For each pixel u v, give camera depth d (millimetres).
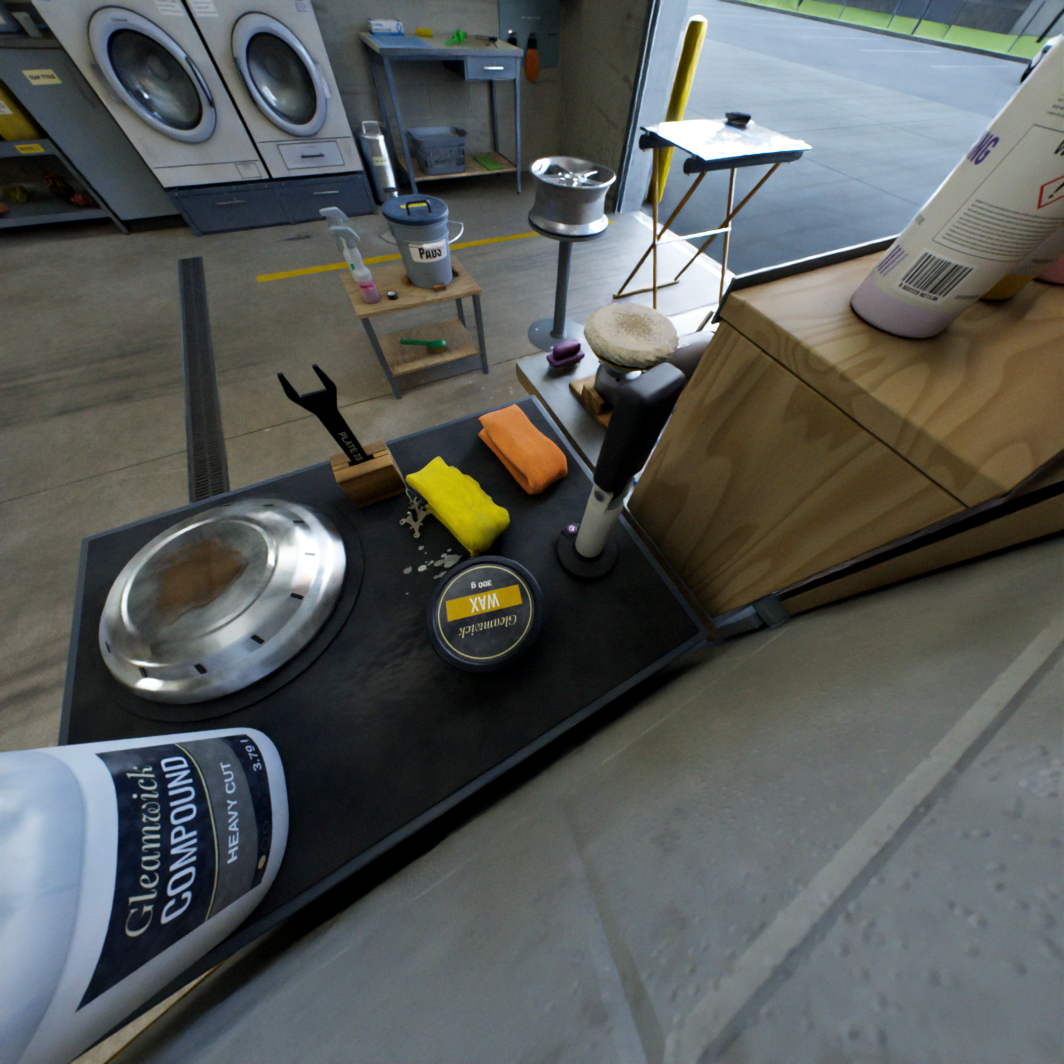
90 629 330
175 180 2314
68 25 1777
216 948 238
